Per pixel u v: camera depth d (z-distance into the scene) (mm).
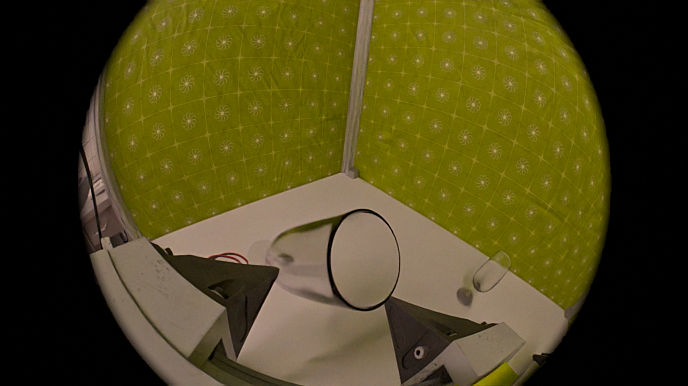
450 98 371
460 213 442
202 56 213
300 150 570
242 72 315
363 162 707
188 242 312
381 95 541
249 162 454
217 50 233
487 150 334
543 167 202
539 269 205
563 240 135
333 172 741
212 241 345
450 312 247
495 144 311
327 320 246
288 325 223
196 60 207
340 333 224
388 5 353
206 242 336
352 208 559
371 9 395
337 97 570
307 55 410
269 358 154
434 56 350
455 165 423
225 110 334
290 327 221
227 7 168
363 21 421
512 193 296
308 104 506
